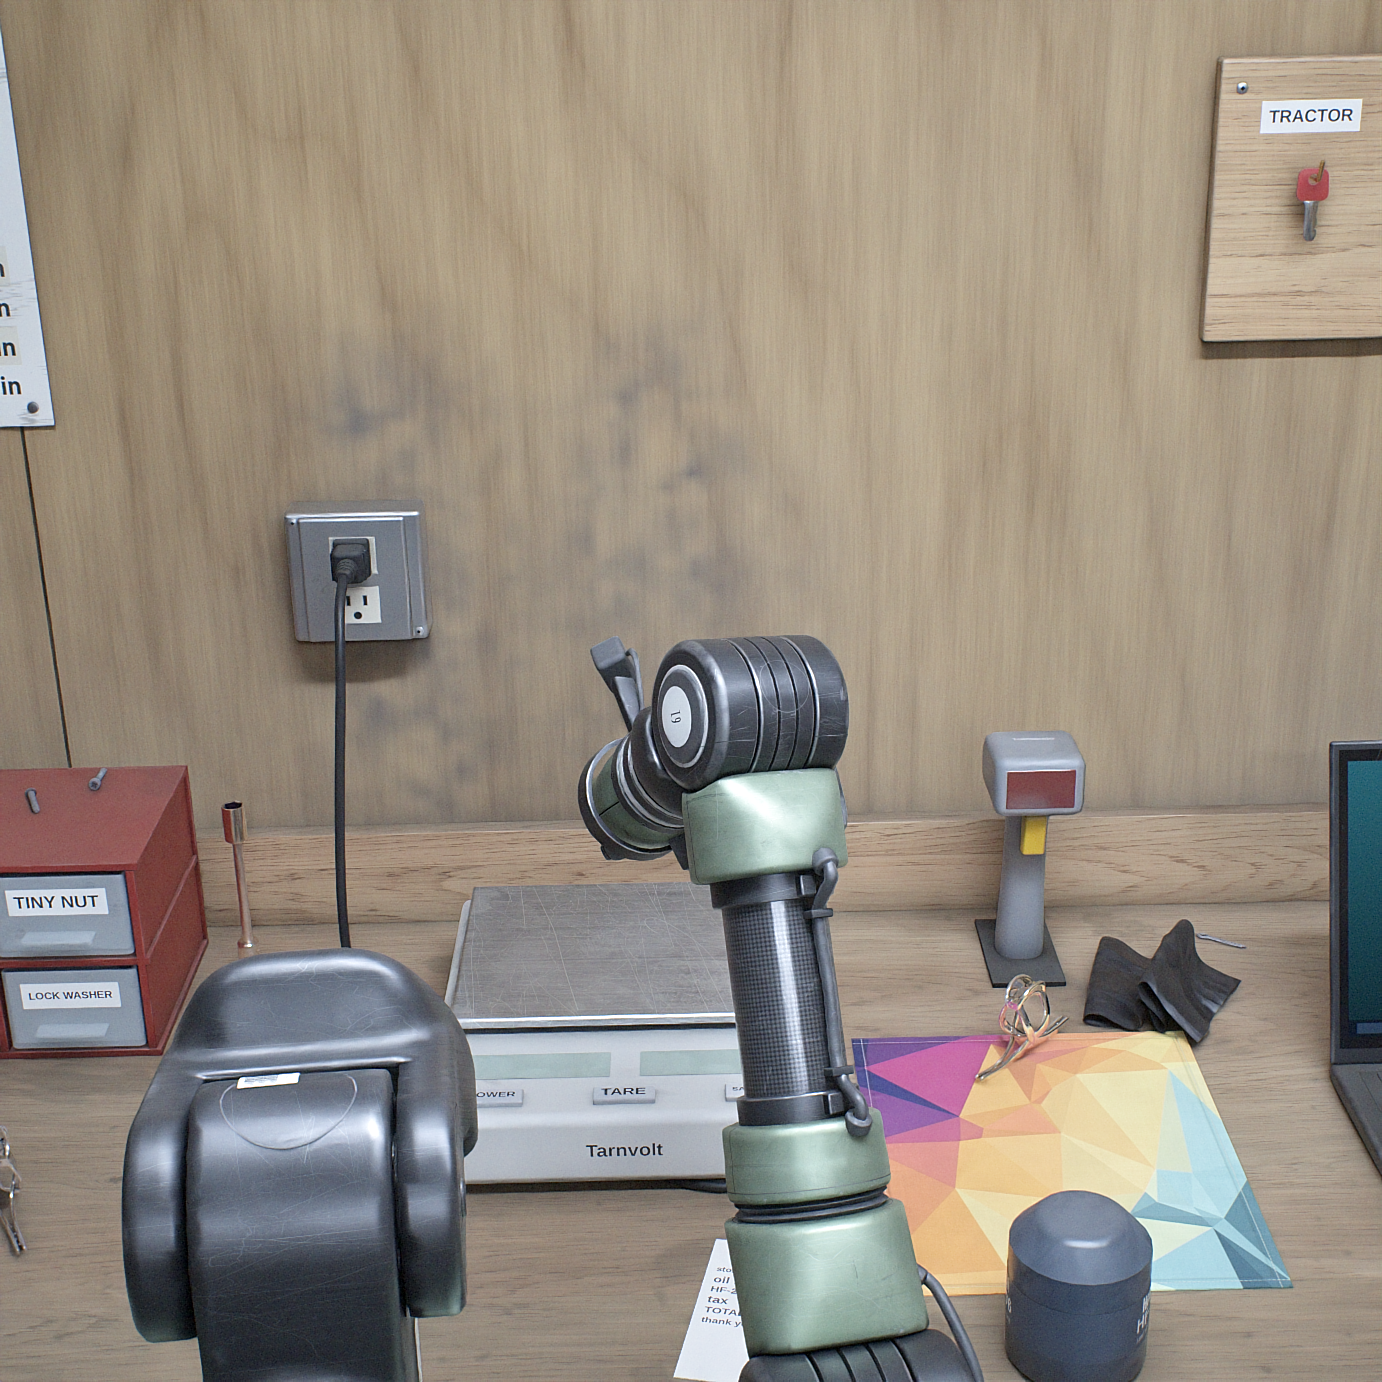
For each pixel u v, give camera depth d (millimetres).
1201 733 1694
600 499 1617
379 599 1601
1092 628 1660
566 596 1646
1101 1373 1181
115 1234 1347
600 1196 1373
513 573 1639
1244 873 1718
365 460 1604
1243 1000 1585
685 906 1584
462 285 1555
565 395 1587
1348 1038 1469
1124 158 1526
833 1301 944
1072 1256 1164
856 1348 945
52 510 1616
